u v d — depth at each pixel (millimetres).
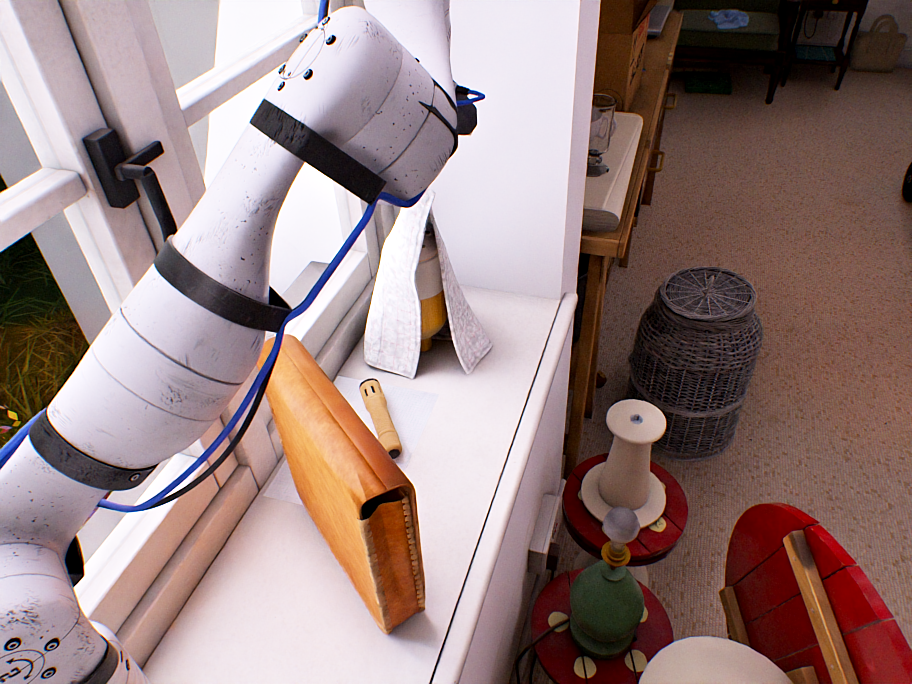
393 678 715
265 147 404
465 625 756
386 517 628
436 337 1131
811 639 1098
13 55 515
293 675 721
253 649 744
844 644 992
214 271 408
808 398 2215
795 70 4467
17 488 452
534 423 983
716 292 1838
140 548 720
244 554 834
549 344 1114
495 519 860
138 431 421
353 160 414
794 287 2673
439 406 1015
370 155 424
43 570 458
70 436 427
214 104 718
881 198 3172
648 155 1713
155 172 628
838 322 2501
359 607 776
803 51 4254
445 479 911
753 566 1304
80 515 494
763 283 2700
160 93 637
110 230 608
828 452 2043
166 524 755
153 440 429
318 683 714
